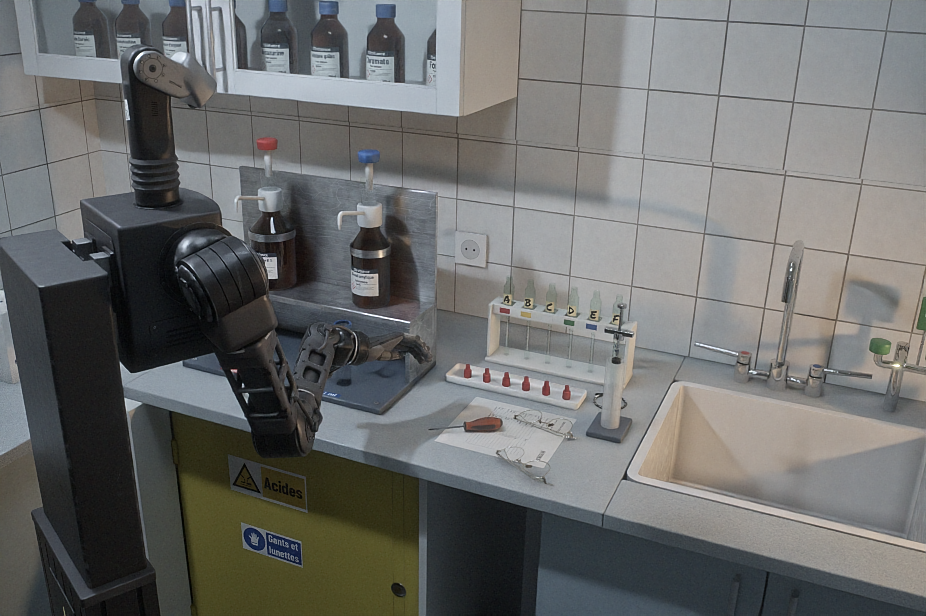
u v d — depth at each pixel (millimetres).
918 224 1801
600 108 1996
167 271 1204
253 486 1952
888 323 1889
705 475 2012
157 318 1234
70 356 1142
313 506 1898
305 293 2001
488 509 2102
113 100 2558
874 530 1882
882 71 1742
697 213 1979
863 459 1850
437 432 1752
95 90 2581
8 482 1741
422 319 1918
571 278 2156
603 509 1523
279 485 1918
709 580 1540
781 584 1486
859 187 1824
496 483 1590
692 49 1875
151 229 1190
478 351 2104
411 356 1898
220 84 2005
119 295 1218
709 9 1835
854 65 1759
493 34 1877
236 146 2433
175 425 1991
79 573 1292
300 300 1963
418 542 1810
